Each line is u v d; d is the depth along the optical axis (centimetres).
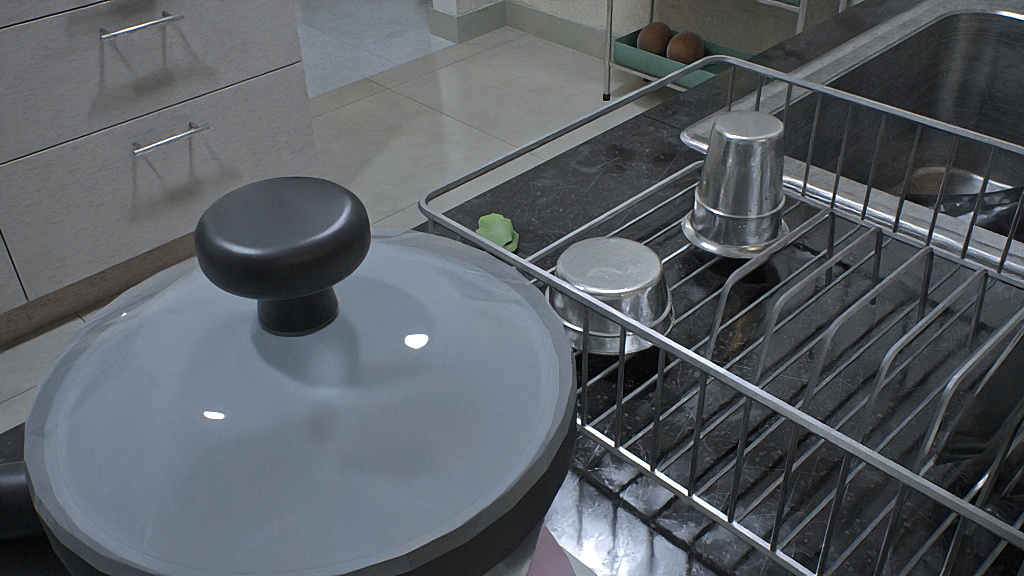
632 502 53.0
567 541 51.0
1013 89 111.0
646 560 49.9
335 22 352.4
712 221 68.2
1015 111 111.7
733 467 54.9
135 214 208.4
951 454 46.2
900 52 104.6
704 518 52.0
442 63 319.9
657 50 279.6
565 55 322.6
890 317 65.6
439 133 279.1
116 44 190.6
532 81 306.5
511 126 281.5
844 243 72.9
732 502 47.8
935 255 68.0
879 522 49.2
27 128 185.3
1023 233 94.2
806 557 49.8
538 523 18.6
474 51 327.4
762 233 67.9
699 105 92.7
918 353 59.6
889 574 48.8
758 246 68.3
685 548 50.4
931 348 62.9
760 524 51.6
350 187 255.2
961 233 73.2
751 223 67.3
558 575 25.0
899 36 104.2
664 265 71.2
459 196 250.0
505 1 340.2
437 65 318.7
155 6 192.9
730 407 58.9
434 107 293.1
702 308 66.9
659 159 84.3
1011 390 41.8
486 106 292.7
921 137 116.6
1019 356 40.7
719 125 66.1
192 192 215.9
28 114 184.4
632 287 58.9
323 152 271.5
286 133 227.0
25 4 176.3
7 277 194.5
